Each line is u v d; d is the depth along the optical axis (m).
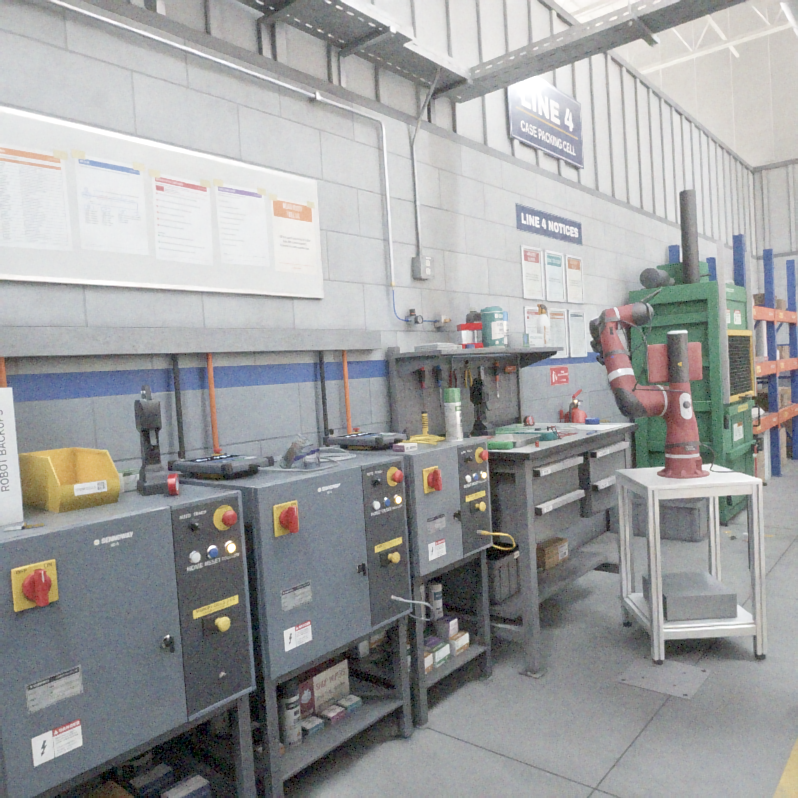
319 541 1.916
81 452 1.775
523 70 3.112
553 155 4.304
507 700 2.476
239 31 2.457
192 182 2.244
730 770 1.967
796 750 2.040
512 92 3.919
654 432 5.104
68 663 1.371
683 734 2.174
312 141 2.688
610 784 1.942
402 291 3.106
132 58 2.101
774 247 8.565
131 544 1.482
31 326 1.858
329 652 1.989
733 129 8.703
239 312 2.401
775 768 1.960
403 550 2.201
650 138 5.756
